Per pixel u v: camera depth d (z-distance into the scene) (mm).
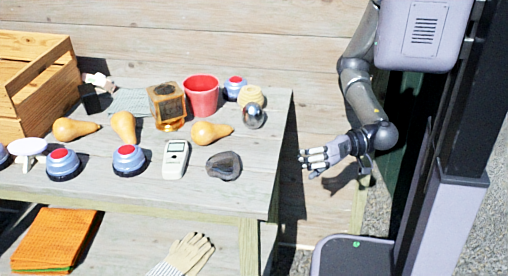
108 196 1074
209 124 1185
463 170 1032
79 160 1148
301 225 1834
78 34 1473
